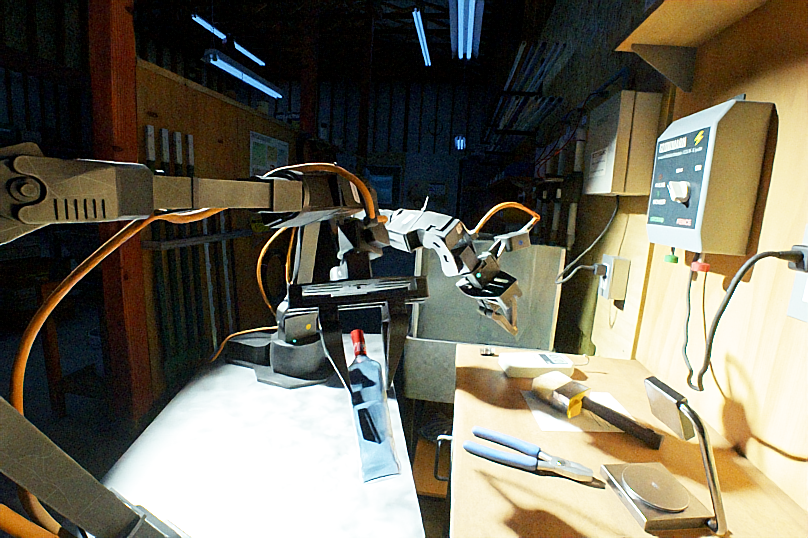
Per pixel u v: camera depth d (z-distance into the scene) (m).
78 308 3.474
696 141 0.562
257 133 2.603
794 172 0.470
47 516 0.206
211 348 2.278
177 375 1.986
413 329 1.207
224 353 0.944
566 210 1.548
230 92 2.302
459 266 0.589
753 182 0.526
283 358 0.834
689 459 0.506
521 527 0.386
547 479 0.460
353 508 0.493
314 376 0.844
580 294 1.296
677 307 0.717
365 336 1.137
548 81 2.128
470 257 0.589
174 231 1.894
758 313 0.515
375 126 9.626
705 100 0.667
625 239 0.972
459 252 0.589
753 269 0.531
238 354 0.895
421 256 1.168
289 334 0.851
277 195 0.295
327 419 0.696
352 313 3.957
